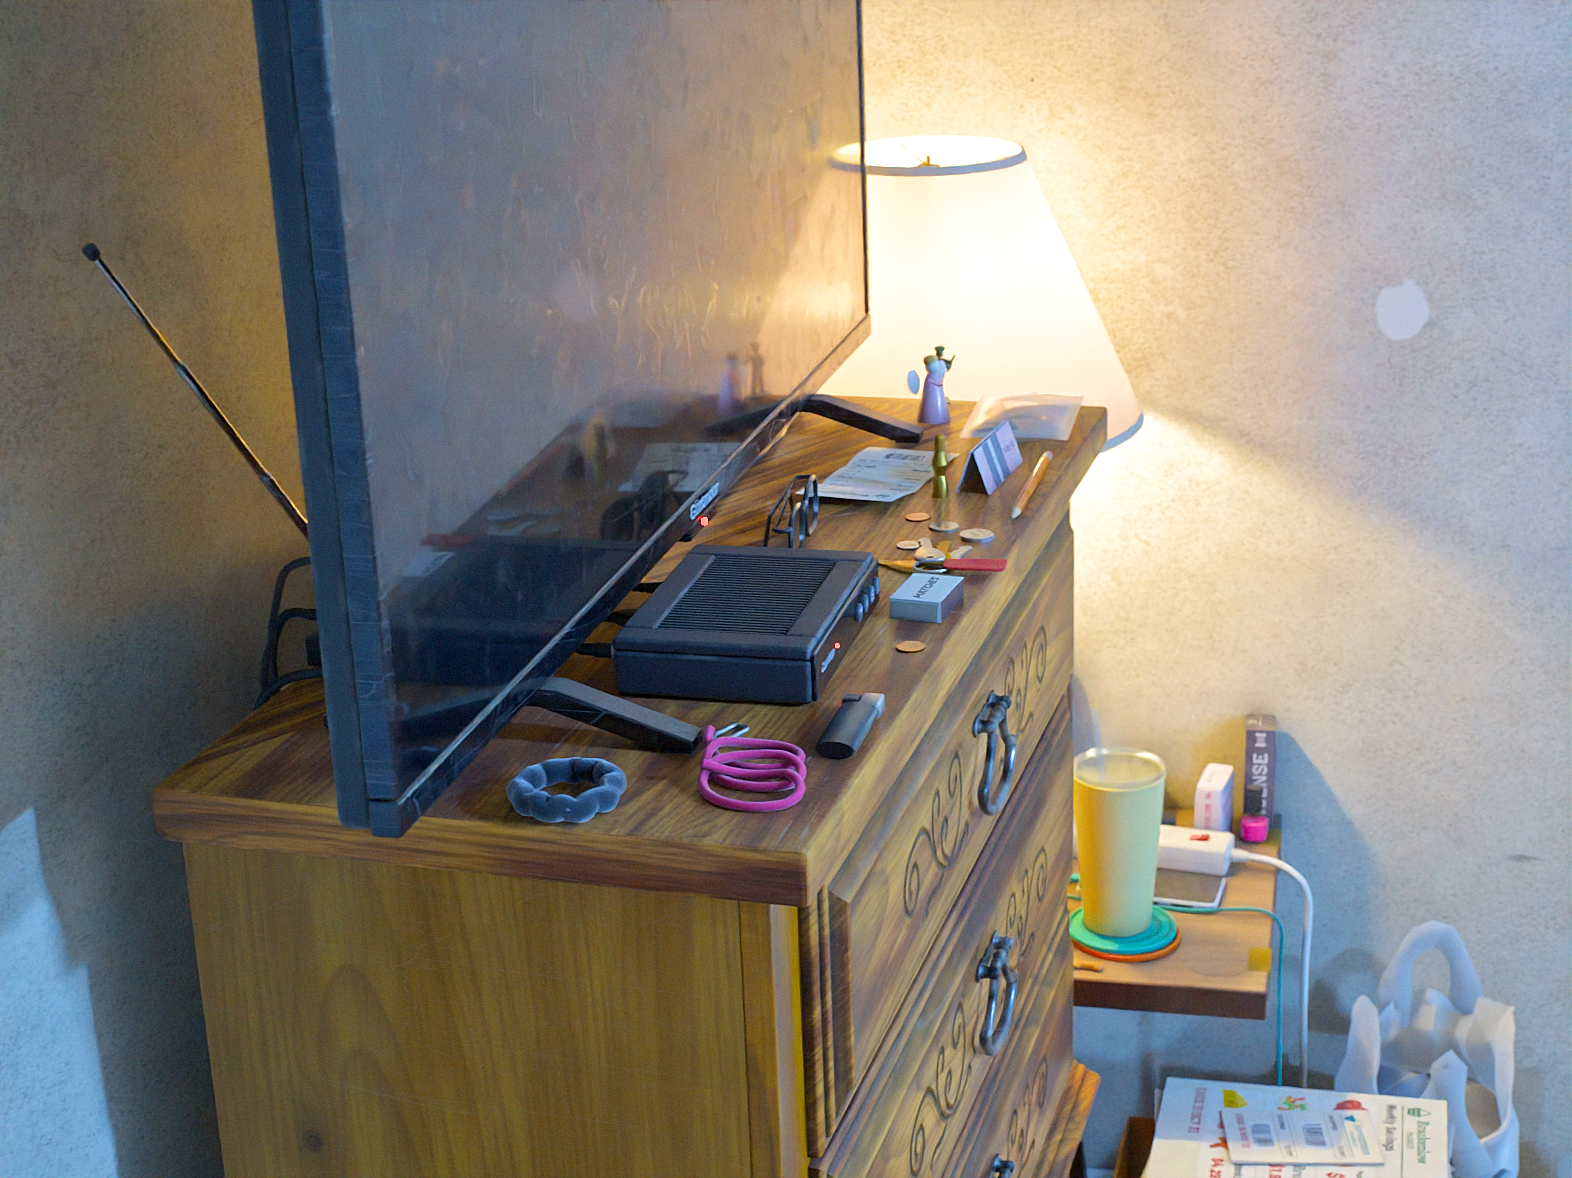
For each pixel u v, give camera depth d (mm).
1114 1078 3047
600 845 1338
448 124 1273
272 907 1453
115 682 1524
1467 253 2625
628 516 1595
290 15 1120
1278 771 2866
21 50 1390
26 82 1396
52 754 1463
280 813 1395
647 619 1541
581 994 1408
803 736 1455
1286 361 2707
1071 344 2436
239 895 1458
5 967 1430
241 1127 1515
